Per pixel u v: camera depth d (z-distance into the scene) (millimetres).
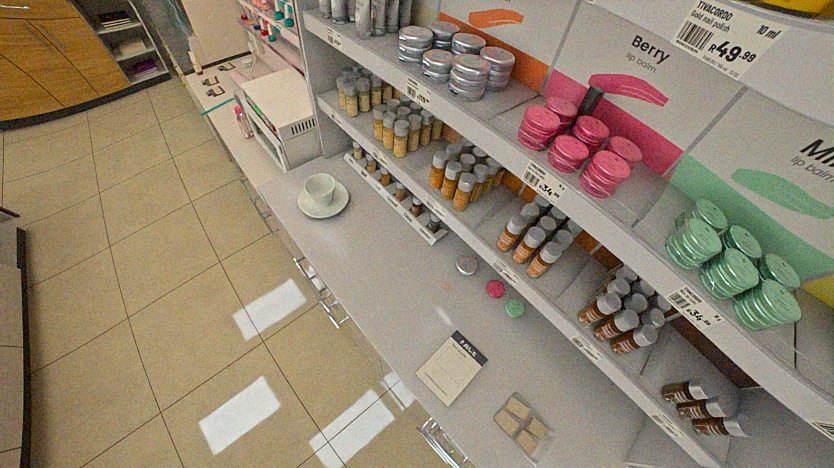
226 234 1720
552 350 682
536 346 684
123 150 2024
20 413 969
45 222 1575
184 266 1562
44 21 1783
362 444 1203
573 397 621
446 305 721
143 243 1602
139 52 2295
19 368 1045
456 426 568
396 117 609
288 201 846
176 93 2521
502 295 753
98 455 997
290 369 1345
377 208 868
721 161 315
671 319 483
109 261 1499
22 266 1379
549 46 412
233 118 1191
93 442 1018
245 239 1718
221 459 1076
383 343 651
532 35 422
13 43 1766
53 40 1854
